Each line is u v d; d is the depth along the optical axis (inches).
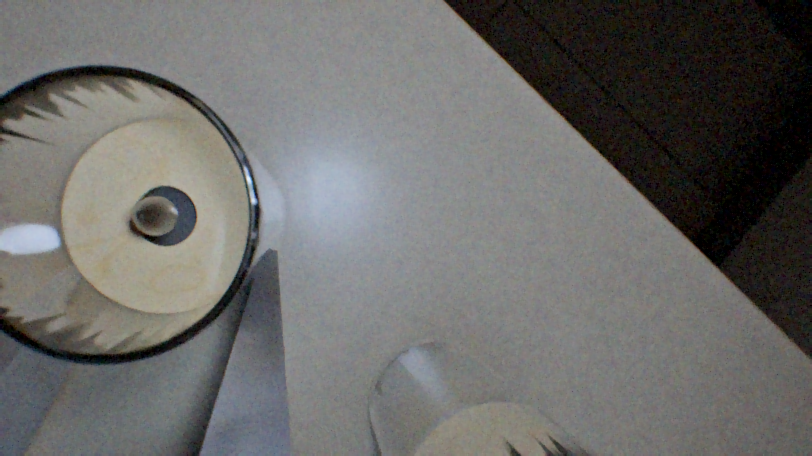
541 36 41.81
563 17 42.03
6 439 5.86
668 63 43.28
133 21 10.29
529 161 11.41
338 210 10.87
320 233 10.82
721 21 43.87
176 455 10.50
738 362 12.13
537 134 11.42
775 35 44.55
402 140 11.03
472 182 11.24
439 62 11.11
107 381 10.31
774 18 44.54
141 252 6.61
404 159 11.04
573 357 11.59
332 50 10.81
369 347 10.99
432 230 11.14
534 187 11.43
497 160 11.31
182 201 6.85
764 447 12.25
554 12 41.93
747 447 12.19
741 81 44.18
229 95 10.55
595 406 11.68
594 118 42.49
